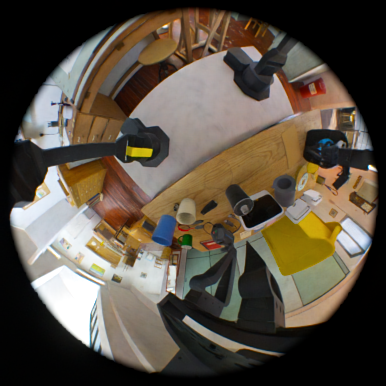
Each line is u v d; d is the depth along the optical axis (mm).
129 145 186
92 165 727
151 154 260
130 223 1959
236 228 479
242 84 110
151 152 254
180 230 518
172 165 360
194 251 2227
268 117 176
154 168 370
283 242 460
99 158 876
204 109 217
